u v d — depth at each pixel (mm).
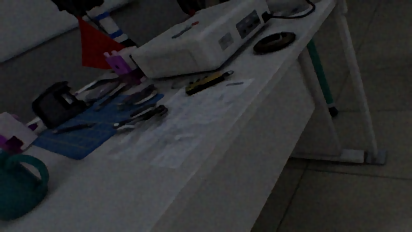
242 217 643
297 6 785
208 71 607
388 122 1238
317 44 2310
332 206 998
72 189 396
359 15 2507
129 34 2500
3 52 1775
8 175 370
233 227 617
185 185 309
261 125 714
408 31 1885
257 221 1071
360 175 1062
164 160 366
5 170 368
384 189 970
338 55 1991
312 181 1130
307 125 1093
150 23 2675
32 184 396
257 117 700
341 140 1261
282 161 797
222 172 590
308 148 1191
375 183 1005
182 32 594
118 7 2323
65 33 2084
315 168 1181
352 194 1006
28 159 371
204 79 530
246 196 657
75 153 498
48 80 1993
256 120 697
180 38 558
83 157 473
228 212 604
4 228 378
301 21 649
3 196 365
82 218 328
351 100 1484
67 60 2095
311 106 967
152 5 2696
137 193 328
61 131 622
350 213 946
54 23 2009
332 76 1774
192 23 635
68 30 2080
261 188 708
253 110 417
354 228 896
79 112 705
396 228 845
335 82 1699
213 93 492
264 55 554
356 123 1317
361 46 1969
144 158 391
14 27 1821
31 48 1892
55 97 684
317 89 951
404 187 946
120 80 851
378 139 1178
